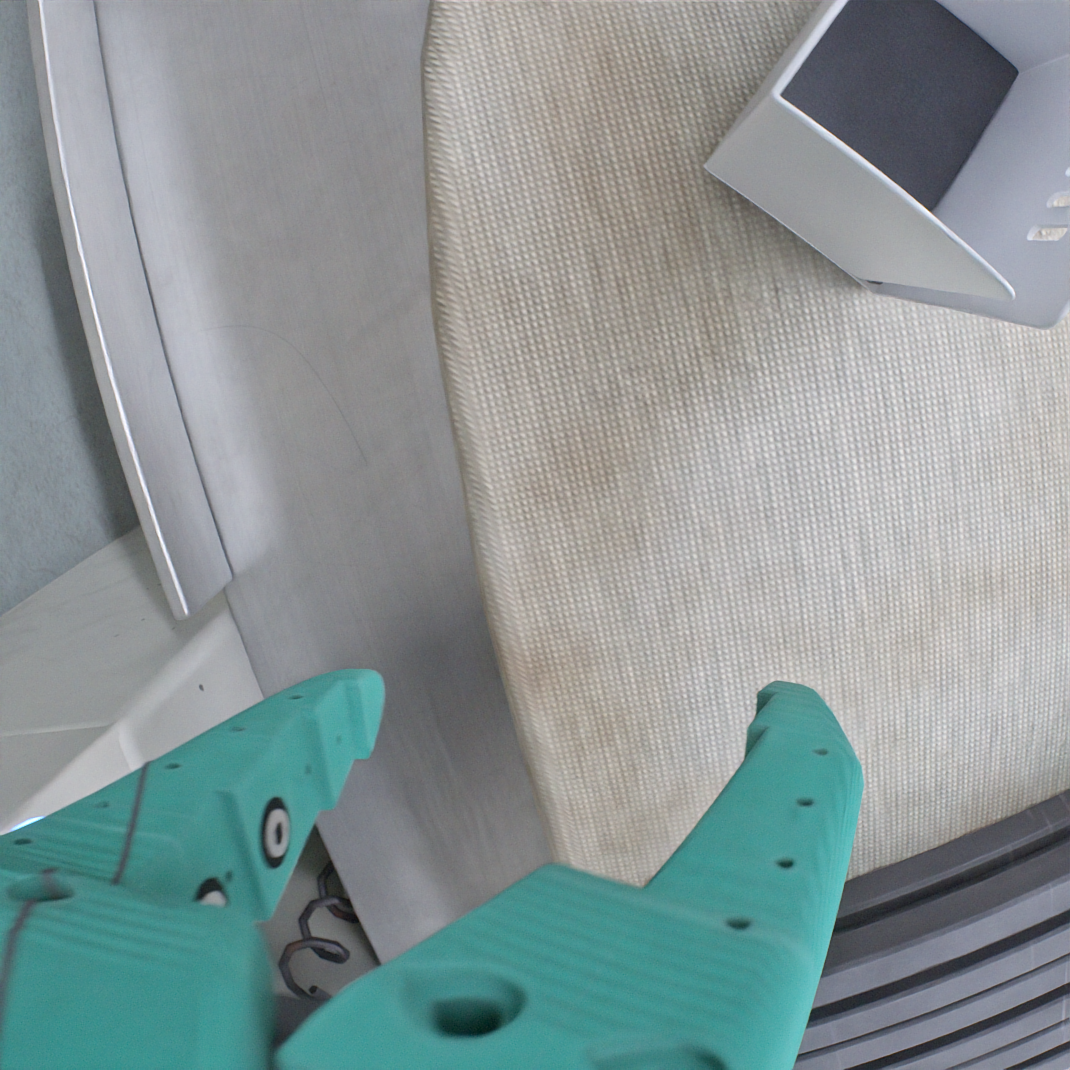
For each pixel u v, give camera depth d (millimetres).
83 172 382
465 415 225
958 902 220
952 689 231
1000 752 236
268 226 426
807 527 221
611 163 198
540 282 210
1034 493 210
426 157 211
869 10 169
